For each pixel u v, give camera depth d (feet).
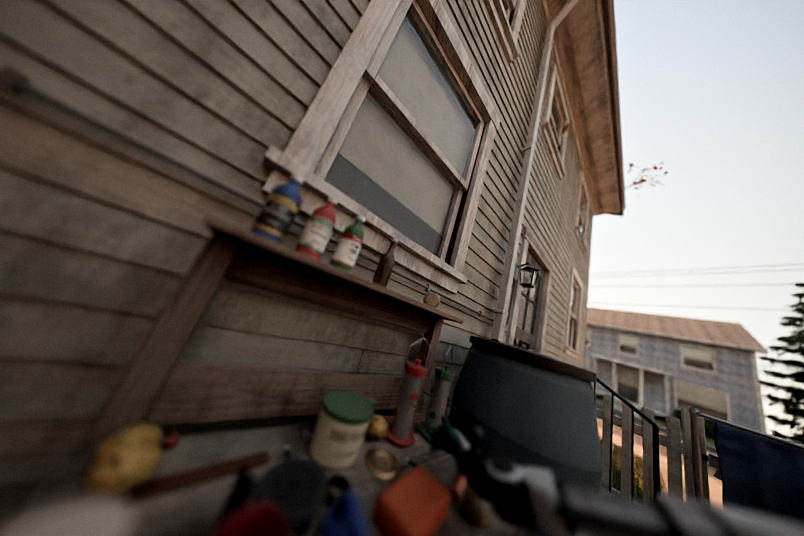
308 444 1.670
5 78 1.105
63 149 1.296
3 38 1.176
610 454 5.452
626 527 0.887
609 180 14.396
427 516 1.199
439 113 4.368
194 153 1.685
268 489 1.086
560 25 8.522
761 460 4.097
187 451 1.296
